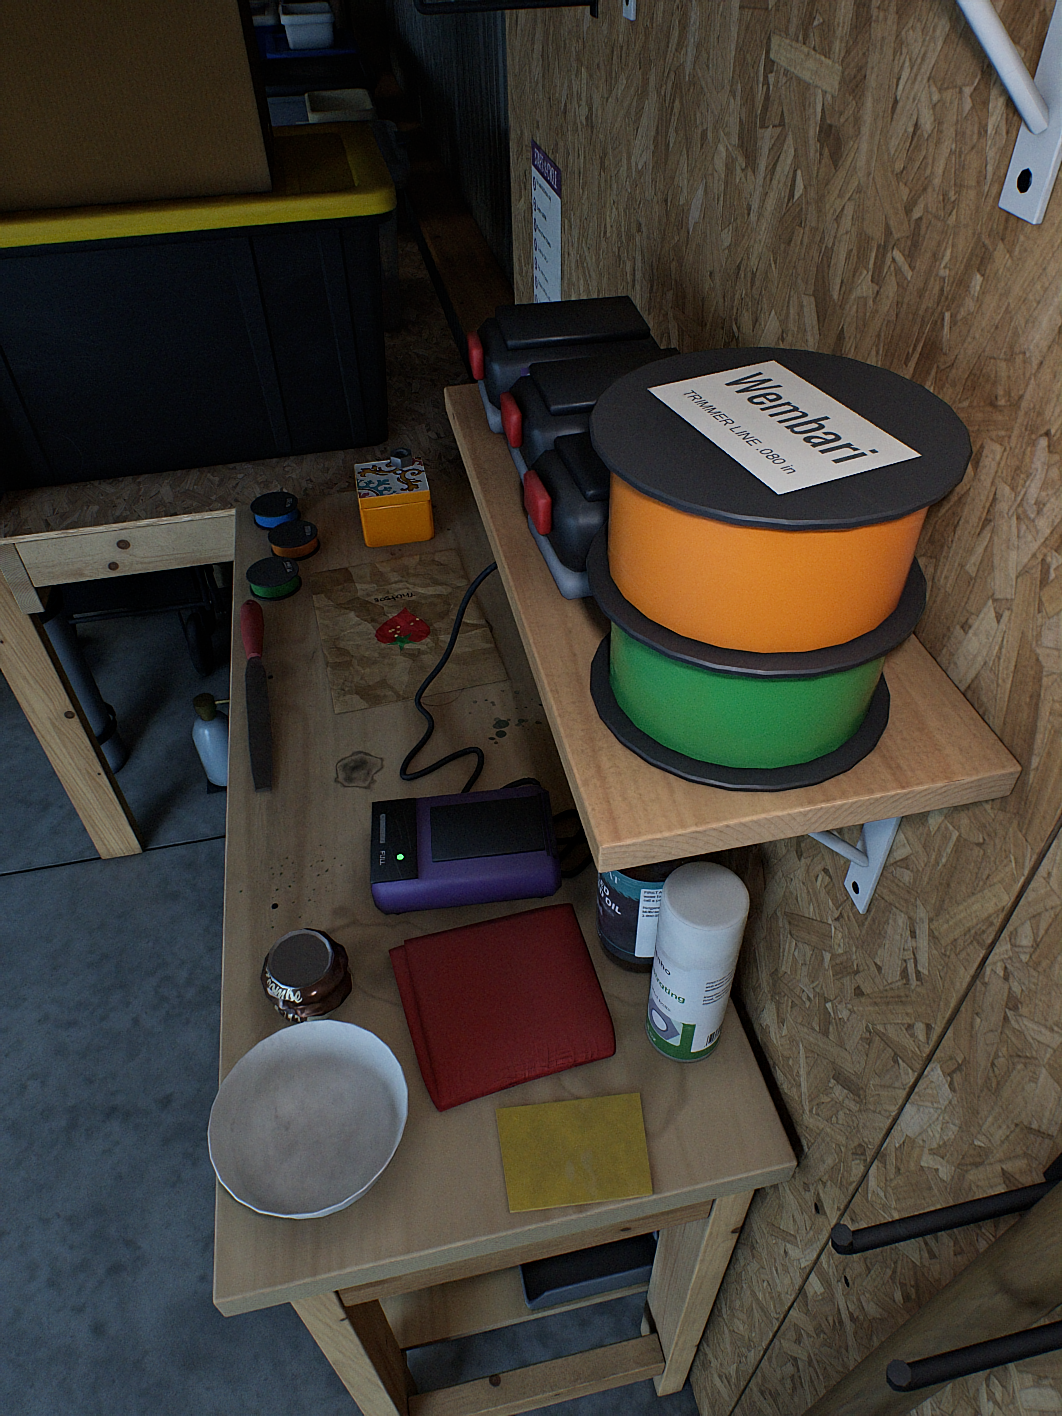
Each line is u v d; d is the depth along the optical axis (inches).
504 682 45.85
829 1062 26.57
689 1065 31.62
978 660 16.90
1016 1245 15.40
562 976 33.65
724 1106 30.59
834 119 18.66
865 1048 24.10
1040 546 14.86
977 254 15.21
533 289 48.84
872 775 16.03
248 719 43.75
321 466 66.45
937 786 15.90
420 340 82.29
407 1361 55.61
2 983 74.47
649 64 27.90
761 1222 35.47
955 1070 19.92
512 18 43.87
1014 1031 17.61
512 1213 28.37
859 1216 26.20
